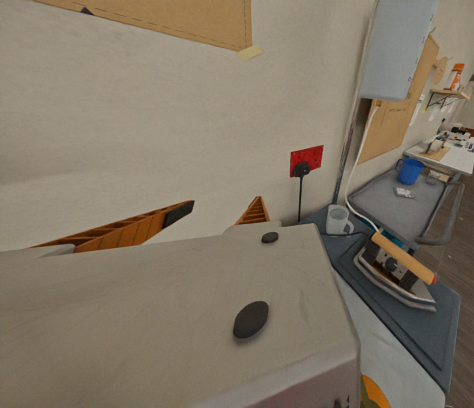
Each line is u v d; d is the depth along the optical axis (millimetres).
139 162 241
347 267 412
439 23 783
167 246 55
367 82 328
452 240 1335
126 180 239
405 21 267
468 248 1278
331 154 599
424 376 261
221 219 383
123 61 194
